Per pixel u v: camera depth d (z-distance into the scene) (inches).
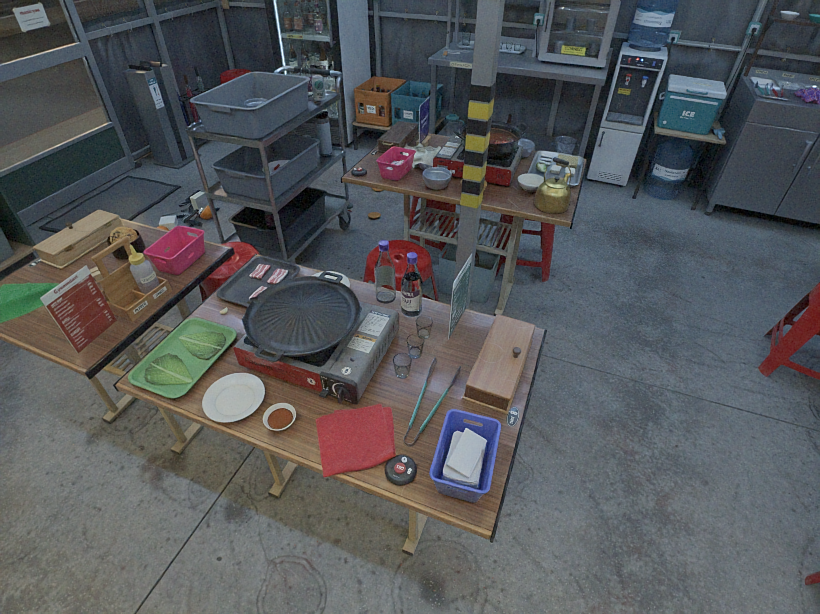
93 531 64.32
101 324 52.69
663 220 128.78
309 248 117.22
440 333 53.97
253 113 79.58
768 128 110.11
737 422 78.76
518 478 71.23
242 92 93.83
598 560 62.15
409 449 42.65
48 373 85.97
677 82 119.90
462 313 55.59
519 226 95.73
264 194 90.94
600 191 141.13
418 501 38.95
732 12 118.61
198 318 54.46
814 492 69.00
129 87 137.69
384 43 157.80
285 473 70.52
